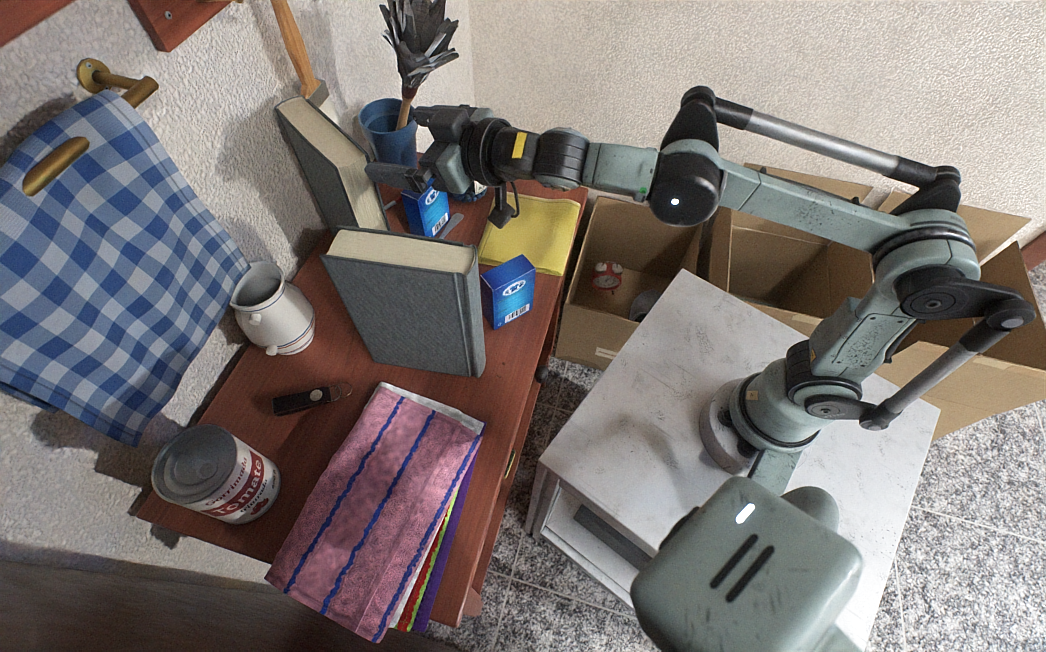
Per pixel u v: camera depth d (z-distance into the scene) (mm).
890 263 376
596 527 1044
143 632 336
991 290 342
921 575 1211
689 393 758
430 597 504
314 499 527
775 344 808
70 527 489
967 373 1026
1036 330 1090
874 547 646
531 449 1361
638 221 1509
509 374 644
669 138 391
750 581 217
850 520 663
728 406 699
